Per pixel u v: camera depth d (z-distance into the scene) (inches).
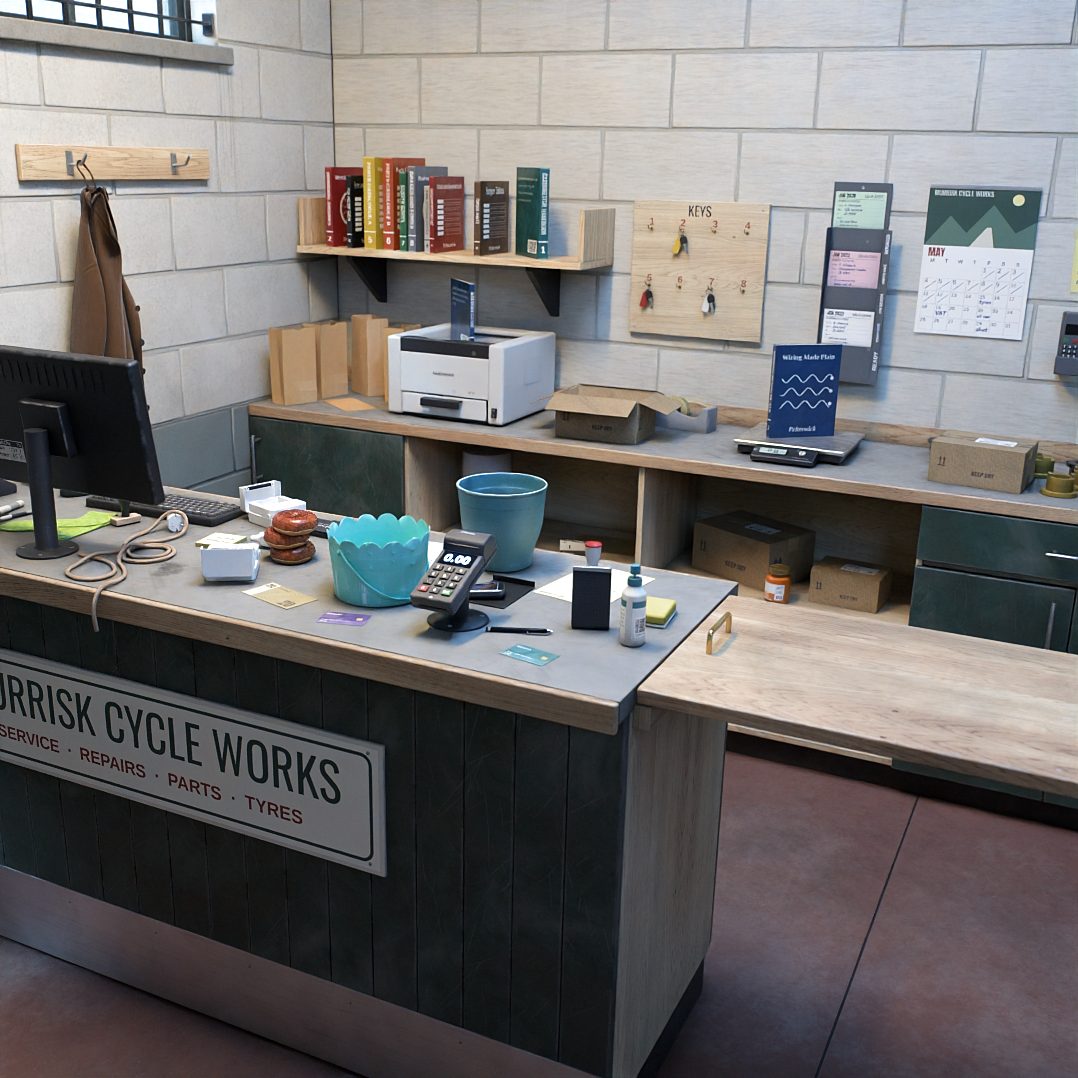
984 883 119.75
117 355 129.22
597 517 166.02
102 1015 98.56
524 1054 84.60
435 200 154.23
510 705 75.41
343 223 163.57
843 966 106.82
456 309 157.29
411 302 170.43
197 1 145.09
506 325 164.95
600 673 76.61
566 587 91.75
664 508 147.30
